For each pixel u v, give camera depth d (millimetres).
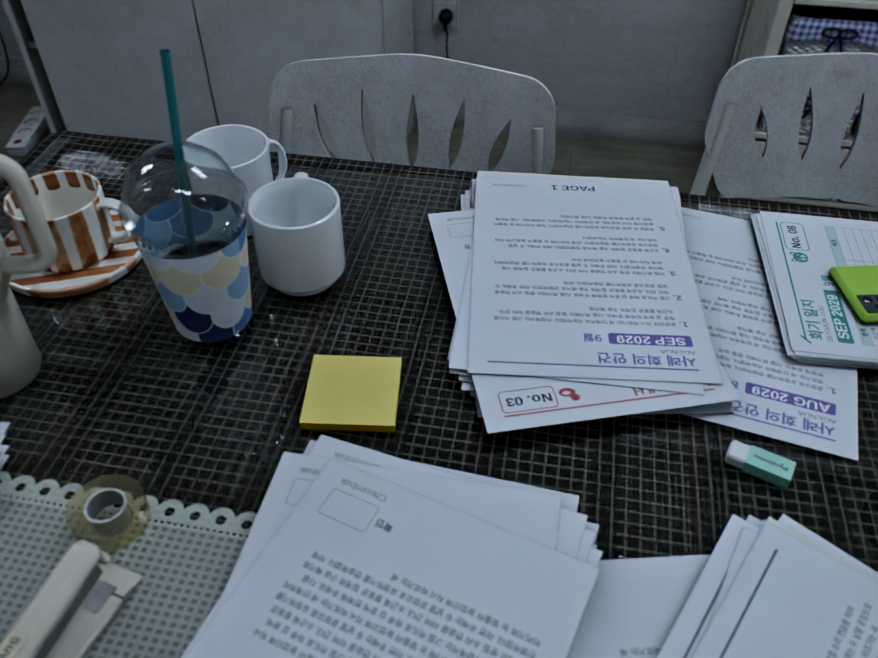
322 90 1034
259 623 507
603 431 647
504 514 564
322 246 711
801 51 1773
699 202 876
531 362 675
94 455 629
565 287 746
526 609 512
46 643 482
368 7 1856
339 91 1035
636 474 616
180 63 2045
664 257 778
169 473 616
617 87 2274
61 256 755
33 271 609
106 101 2166
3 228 844
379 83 1028
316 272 725
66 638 507
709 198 880
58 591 481
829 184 1097
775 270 772
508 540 548
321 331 731
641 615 524
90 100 2173
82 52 2076
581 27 2177
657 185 869
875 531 580
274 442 638
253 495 602
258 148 831
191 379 688
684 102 2268
